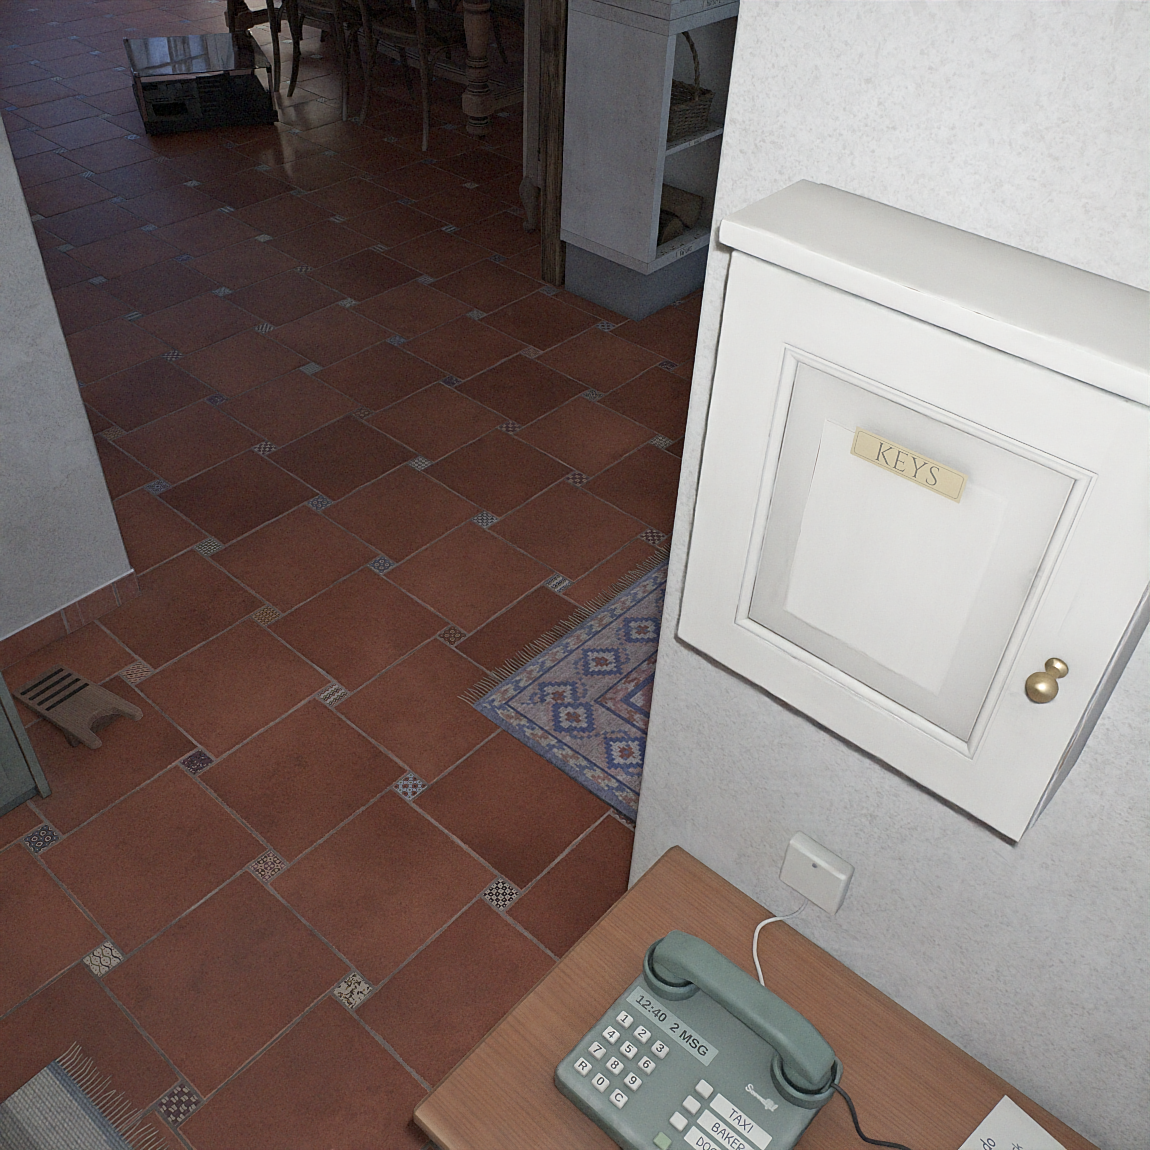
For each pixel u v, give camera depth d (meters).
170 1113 1.779
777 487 0.820
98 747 2.249
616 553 2.896
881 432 0.733
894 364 0.699
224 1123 1.771
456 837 2.203
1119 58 0.631
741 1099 1.037
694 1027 1.088
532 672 2.548
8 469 2.283
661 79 3.312
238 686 2.486
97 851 2.145
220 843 2.170
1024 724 0.765
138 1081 1.815
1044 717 0.751
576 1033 1.122
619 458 3.225
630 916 1.226
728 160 0.835
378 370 3.544
